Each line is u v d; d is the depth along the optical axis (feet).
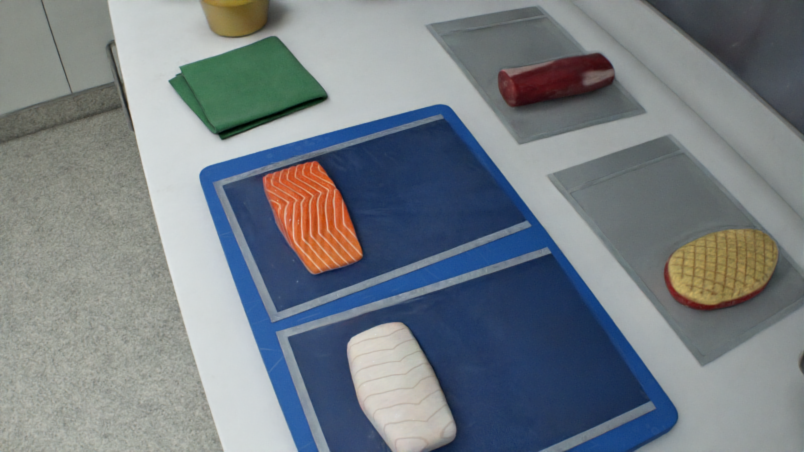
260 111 2.574
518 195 2.307
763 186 2.455
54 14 6.207
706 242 2.149
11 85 6.506
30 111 6.815
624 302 2.074
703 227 2.299
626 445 1.698
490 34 3.066
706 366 1.917
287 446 1.728
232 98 2.639
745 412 1.809
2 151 6.809
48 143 6.905
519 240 2.171
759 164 2.475
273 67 2.782
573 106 2.728
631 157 2.532
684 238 2.262
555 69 2.671
